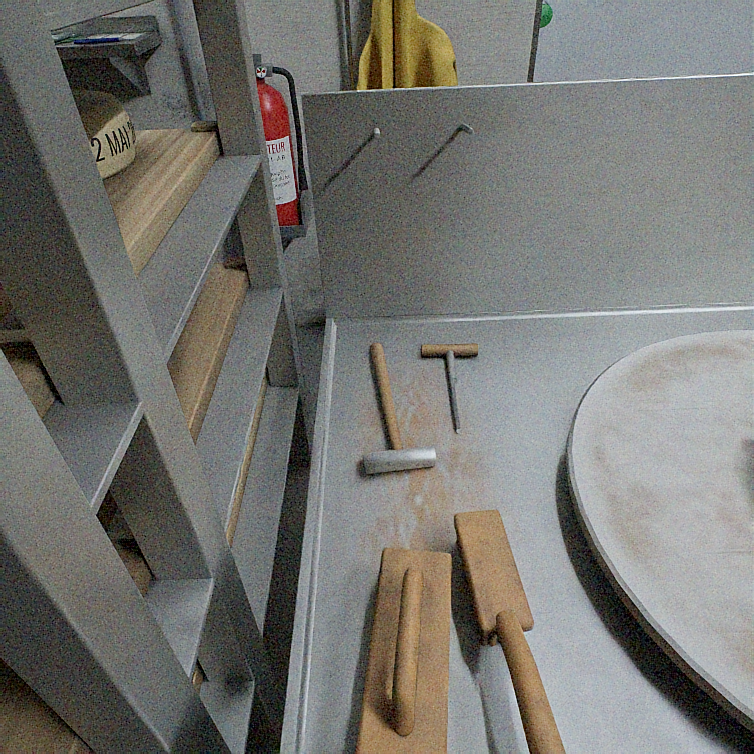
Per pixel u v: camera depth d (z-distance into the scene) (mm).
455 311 956
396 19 1592
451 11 1650
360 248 880
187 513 419
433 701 446
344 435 753
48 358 325
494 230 865
